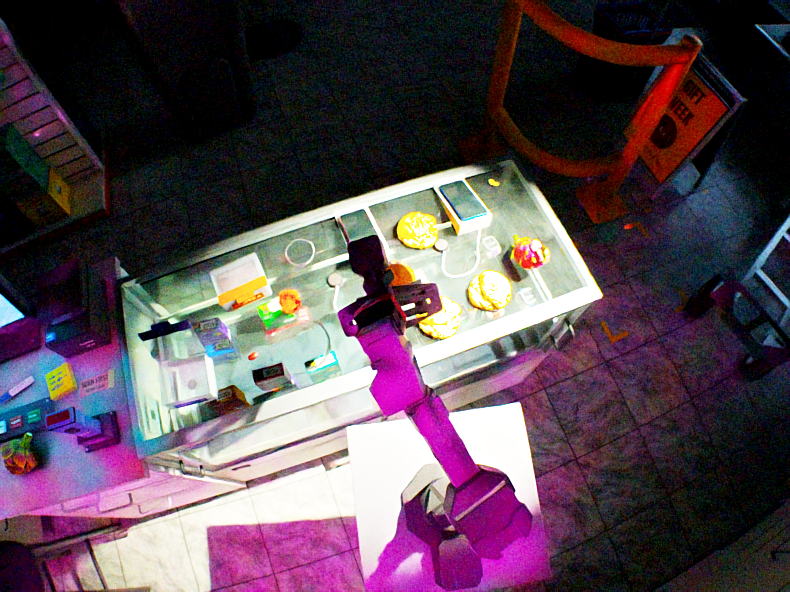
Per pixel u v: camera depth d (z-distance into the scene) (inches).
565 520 68.41
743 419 73.12
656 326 81.40
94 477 38.58
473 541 23.52
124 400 41.67
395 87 108.39
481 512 23.94
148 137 105.01
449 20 120.59
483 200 93.66
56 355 43.69
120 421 40.82
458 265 65.34
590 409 75.68
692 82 74.90
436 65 111.78
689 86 75.80
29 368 43.13
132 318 48.44
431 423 22.82
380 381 22.31
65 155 88.35
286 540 68.60
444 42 116.00
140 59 74.41
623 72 97.84
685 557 64.24
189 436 39.39
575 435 74.01
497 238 89.87
